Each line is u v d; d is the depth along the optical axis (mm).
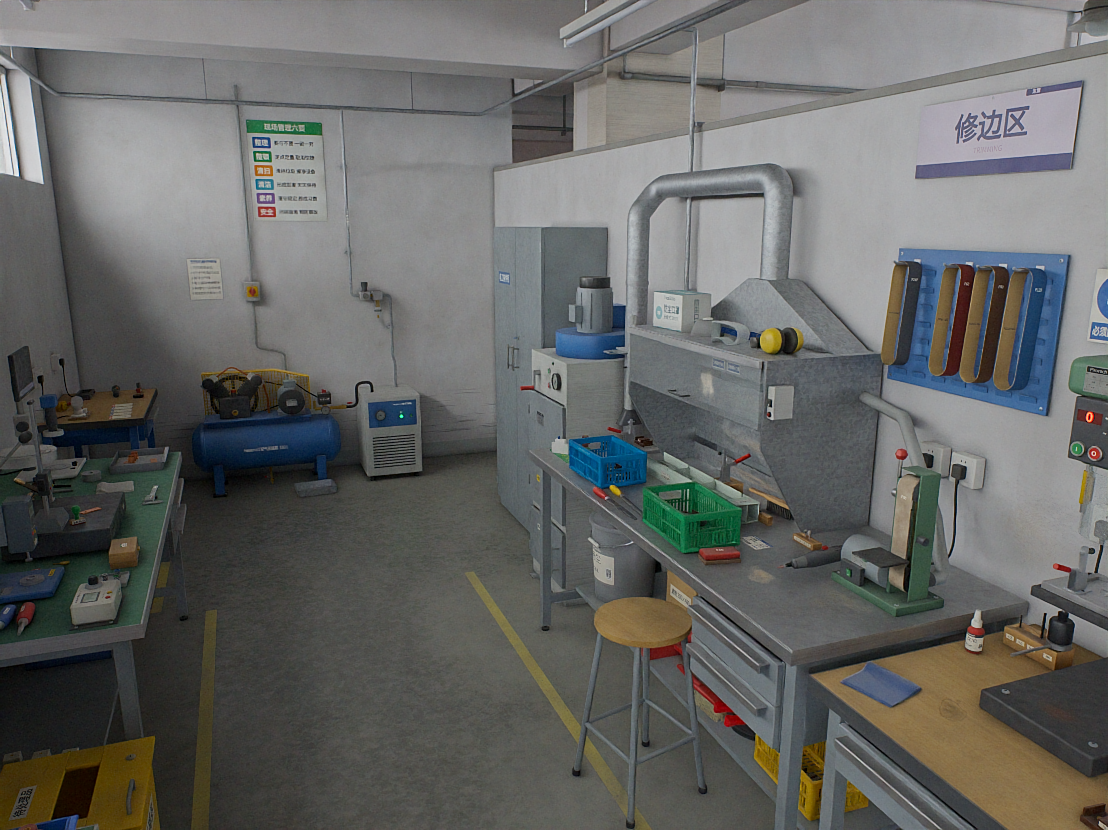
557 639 3746
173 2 3935
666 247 3905
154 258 5653
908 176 2481
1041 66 2051
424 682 3394
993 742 1687
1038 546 2169
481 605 4078
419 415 6038
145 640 3732
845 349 2629
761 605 2179
